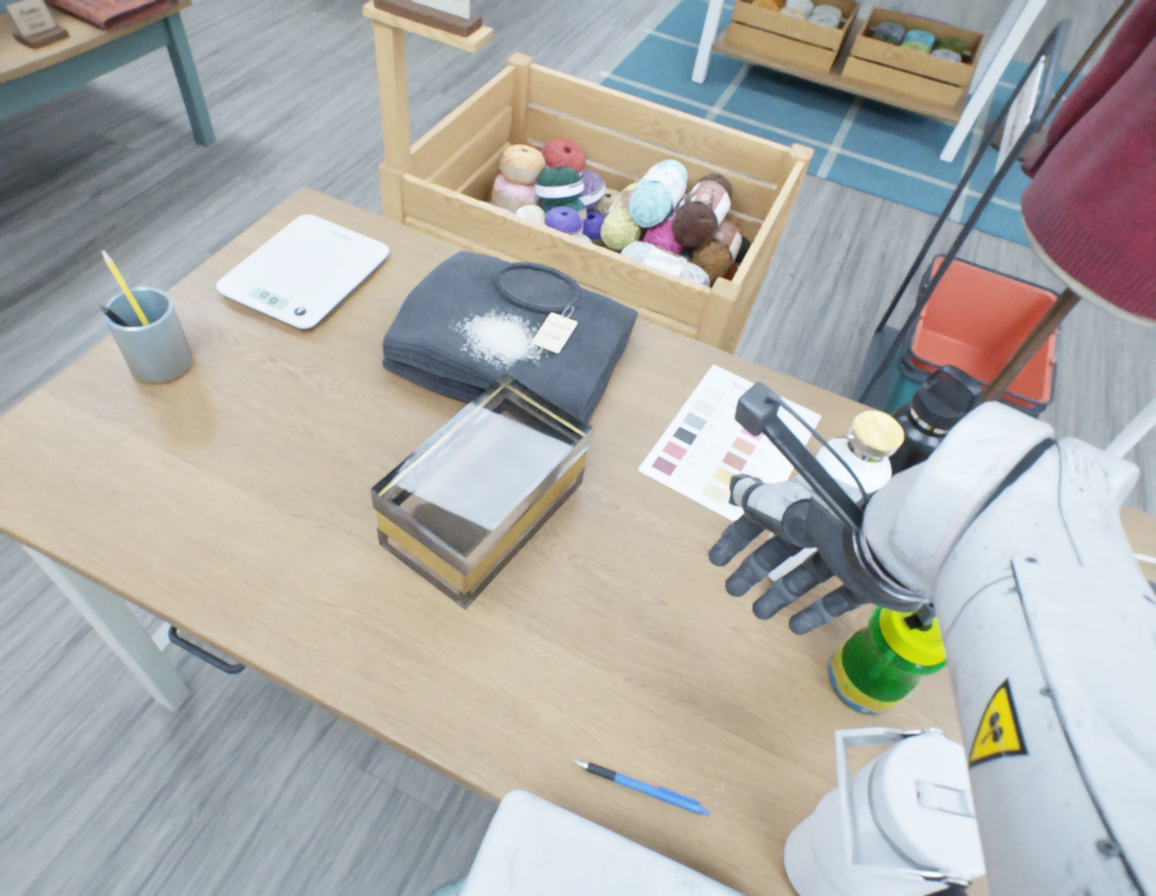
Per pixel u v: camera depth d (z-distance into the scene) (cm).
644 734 80.5
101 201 243.8
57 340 206.5
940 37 313.0
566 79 172.0
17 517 89.1
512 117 182.0
